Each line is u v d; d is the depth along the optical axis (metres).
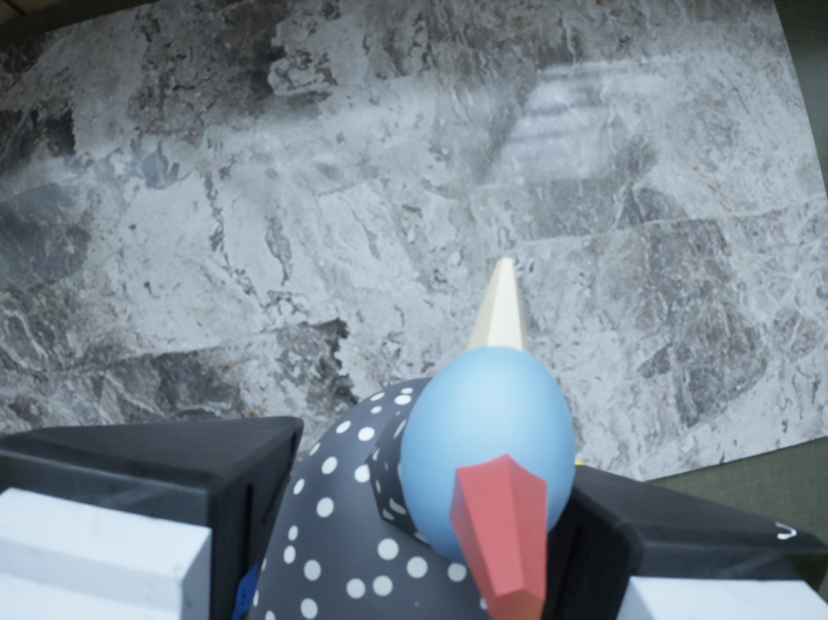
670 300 0.195
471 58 0.197
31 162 0.198
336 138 0.197
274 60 0.198
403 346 0.195
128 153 0.198
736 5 0.197
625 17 0.197
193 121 0.198
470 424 0.051
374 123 0.197
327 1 0.198
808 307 0.194
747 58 0.197
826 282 0.194
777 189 0.195
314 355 0.195
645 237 0.195
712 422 0.194
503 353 0.056
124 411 0.196
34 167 0.198
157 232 0.197
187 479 0.053
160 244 0.197
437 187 0.196
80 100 0.198
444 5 0.198
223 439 0.075
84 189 0.198
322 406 0.195
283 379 0.195
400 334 0.195
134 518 0.052
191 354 0.196
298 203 0.197
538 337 0.195
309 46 0.198
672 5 0.197
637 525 0.057
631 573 0.054
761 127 0.196
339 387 0.195
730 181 0.196
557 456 0.051
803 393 0.194
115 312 0.196
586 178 0.196
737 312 0.194
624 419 0.194
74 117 0.198
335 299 0.196
